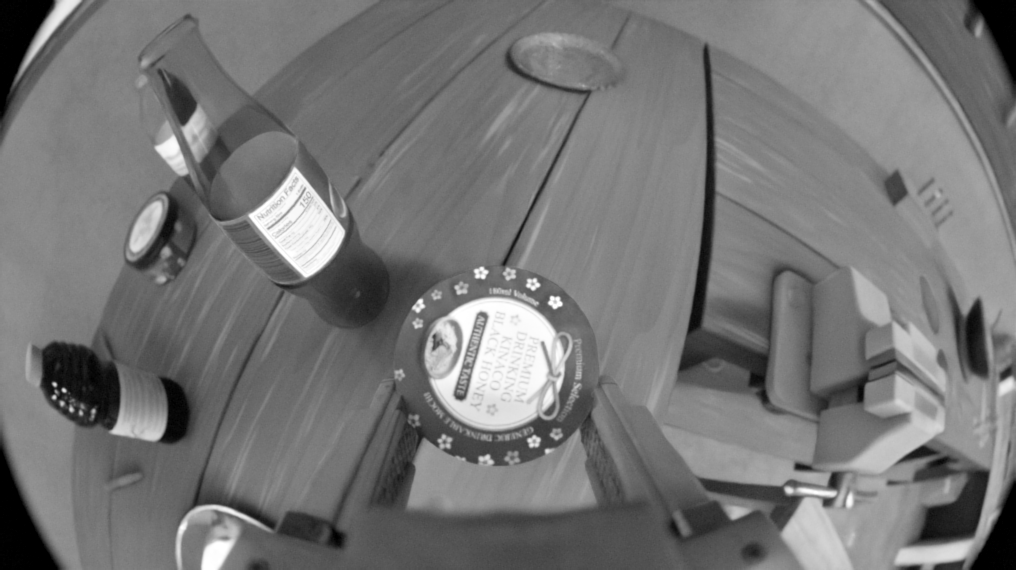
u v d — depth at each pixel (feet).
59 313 0.372
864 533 2.251
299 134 0.985
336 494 0.190
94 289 0.578
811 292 0.797
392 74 1.138
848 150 1.331
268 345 0.687
